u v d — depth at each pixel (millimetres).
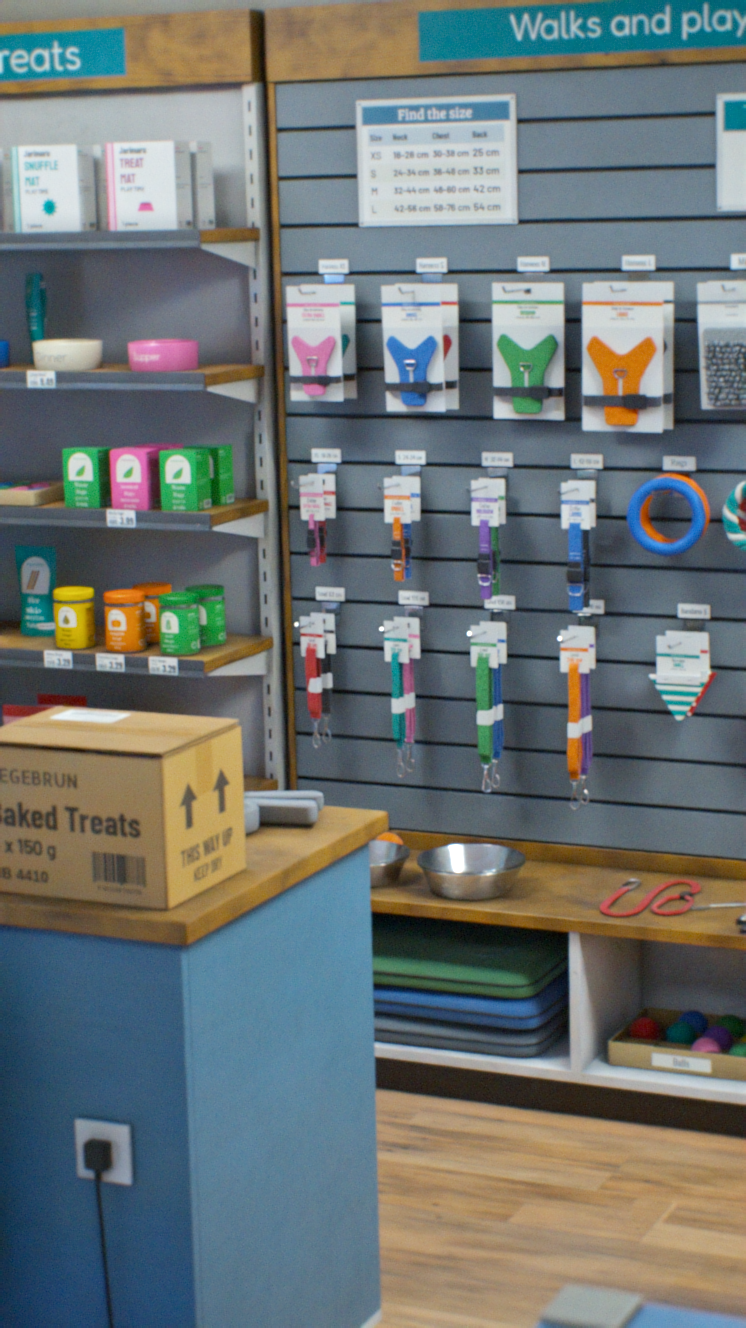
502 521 5281
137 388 5284
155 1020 3393
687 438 5119
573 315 5175
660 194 5054
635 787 5299
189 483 5320
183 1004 3370
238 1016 3516
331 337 5283
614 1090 5064
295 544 5533
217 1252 3497
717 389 4963
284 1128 3667
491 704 5309
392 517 5342
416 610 5437
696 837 5262
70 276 5639
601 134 5083
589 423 5089
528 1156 4898
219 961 3456
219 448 5393
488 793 5456
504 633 5317
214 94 5413
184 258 5512
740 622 5147
